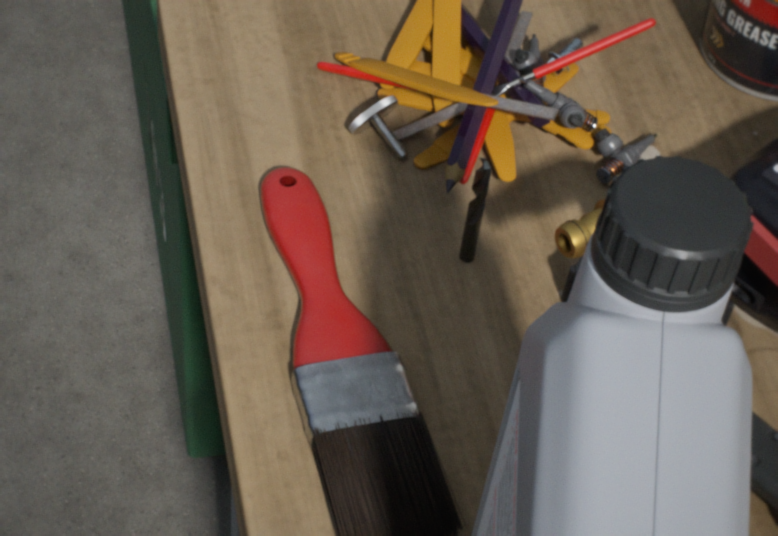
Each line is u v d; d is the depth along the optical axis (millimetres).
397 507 616
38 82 2054
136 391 1722
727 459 391
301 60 815
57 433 1676
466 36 814
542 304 712
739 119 810
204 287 712
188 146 764
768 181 684
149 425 1692
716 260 388
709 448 391
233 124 778
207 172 753
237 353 679
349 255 723
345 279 713
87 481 1637
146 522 1609
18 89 2041
